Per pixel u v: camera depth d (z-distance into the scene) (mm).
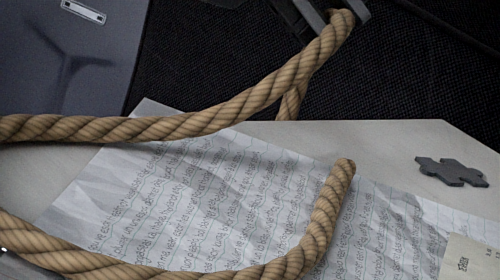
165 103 941
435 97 740
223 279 338
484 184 528
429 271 419
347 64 792
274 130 506
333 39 452
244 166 454
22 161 391
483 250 454
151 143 443
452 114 732
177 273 330
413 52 750
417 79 748
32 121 402
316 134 520
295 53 829
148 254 358
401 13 760
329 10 495
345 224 433
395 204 470
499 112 709
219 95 891
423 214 470
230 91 881
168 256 362
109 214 375
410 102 754
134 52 1279
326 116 812
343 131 537
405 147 546
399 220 455
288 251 375
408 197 483
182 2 917
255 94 432
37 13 1304
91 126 416
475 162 560
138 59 976
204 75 901
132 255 354
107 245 354
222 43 883
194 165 437
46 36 1305
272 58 846
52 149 409
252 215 413
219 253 376
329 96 808
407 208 471
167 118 428
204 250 374
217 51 888
